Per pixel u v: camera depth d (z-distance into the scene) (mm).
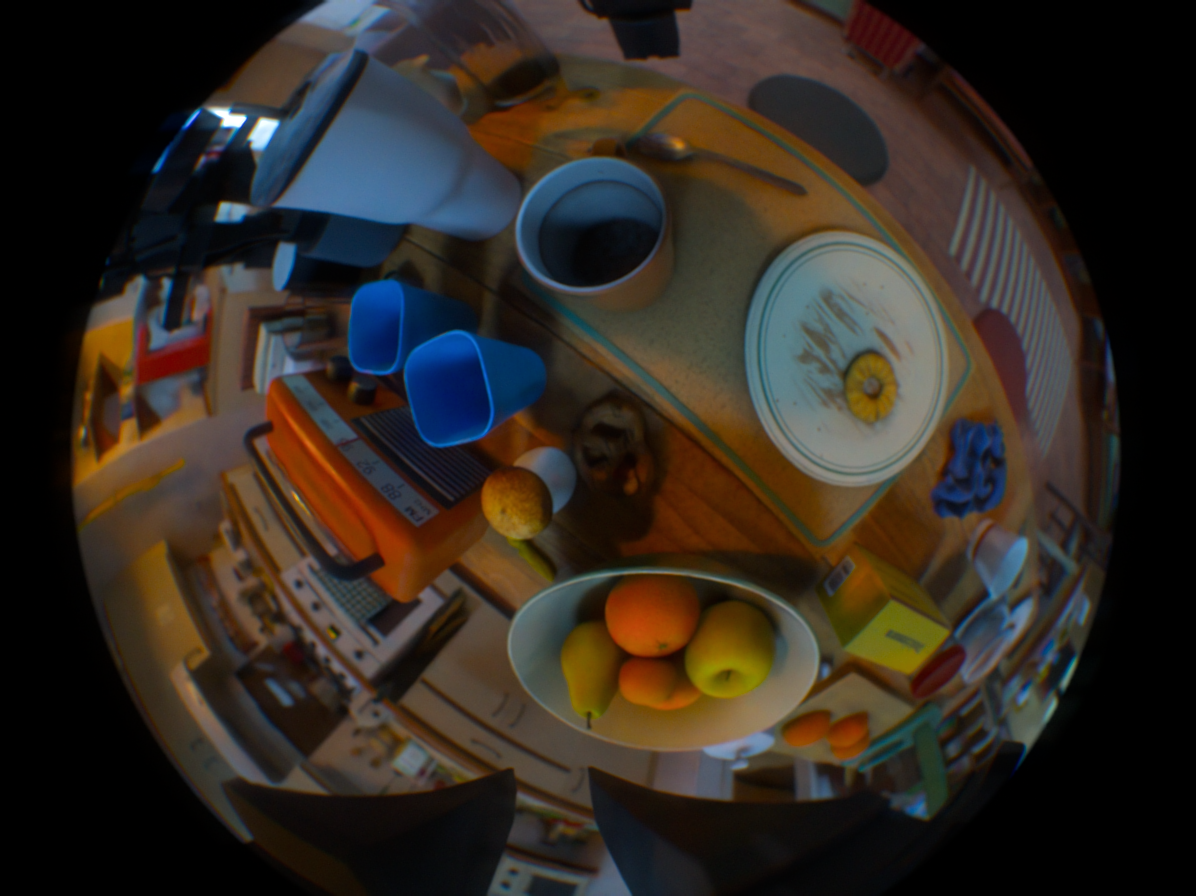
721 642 197
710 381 227
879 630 160
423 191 134
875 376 176
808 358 194
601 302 168
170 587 423
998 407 142
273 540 963
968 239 498
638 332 230
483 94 186
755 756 1661
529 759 972
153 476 400
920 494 198
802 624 161
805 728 262
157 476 424
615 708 274
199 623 503
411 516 190
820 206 160
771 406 205
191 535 717
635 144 176
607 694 209
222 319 580
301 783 378
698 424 237
